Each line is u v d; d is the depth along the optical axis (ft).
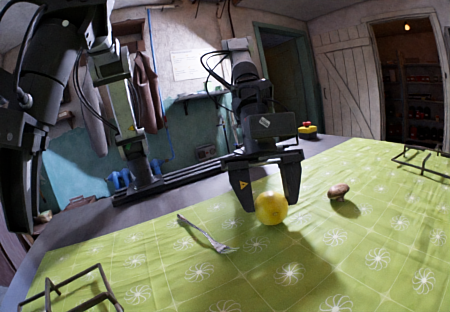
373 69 5.408
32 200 0.361
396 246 0.594
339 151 2.012
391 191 1.003
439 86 5.835
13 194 0.247
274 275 0.688
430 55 5.600
